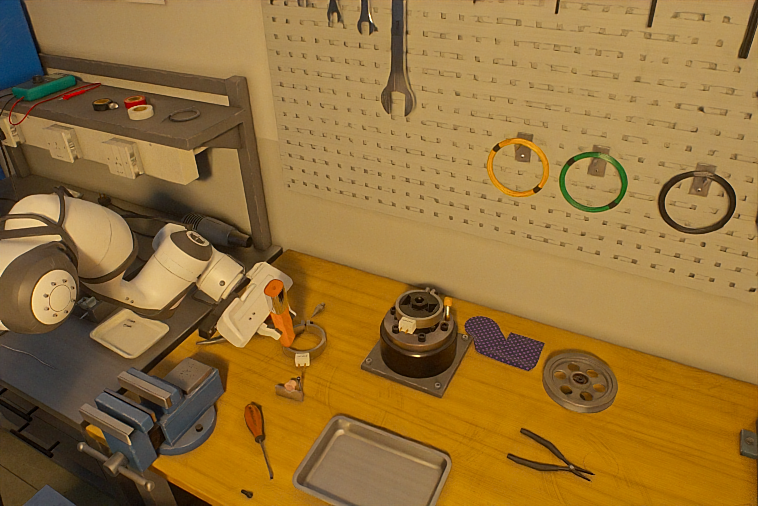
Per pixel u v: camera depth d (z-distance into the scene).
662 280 1.174
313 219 1.597
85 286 0.876
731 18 0.881
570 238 1.224
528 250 1.319
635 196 1.108
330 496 1.025
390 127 1.292
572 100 1.069
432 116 1.227
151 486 0.977
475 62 1.119
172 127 1.341
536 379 1.250
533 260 1.327
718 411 1.159
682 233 1.102
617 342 1.335
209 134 1.341
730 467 1.049
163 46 1.520
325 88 1.318
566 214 1.225
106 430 0.973
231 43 1.407
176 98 1.516
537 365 1.285
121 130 1.372
